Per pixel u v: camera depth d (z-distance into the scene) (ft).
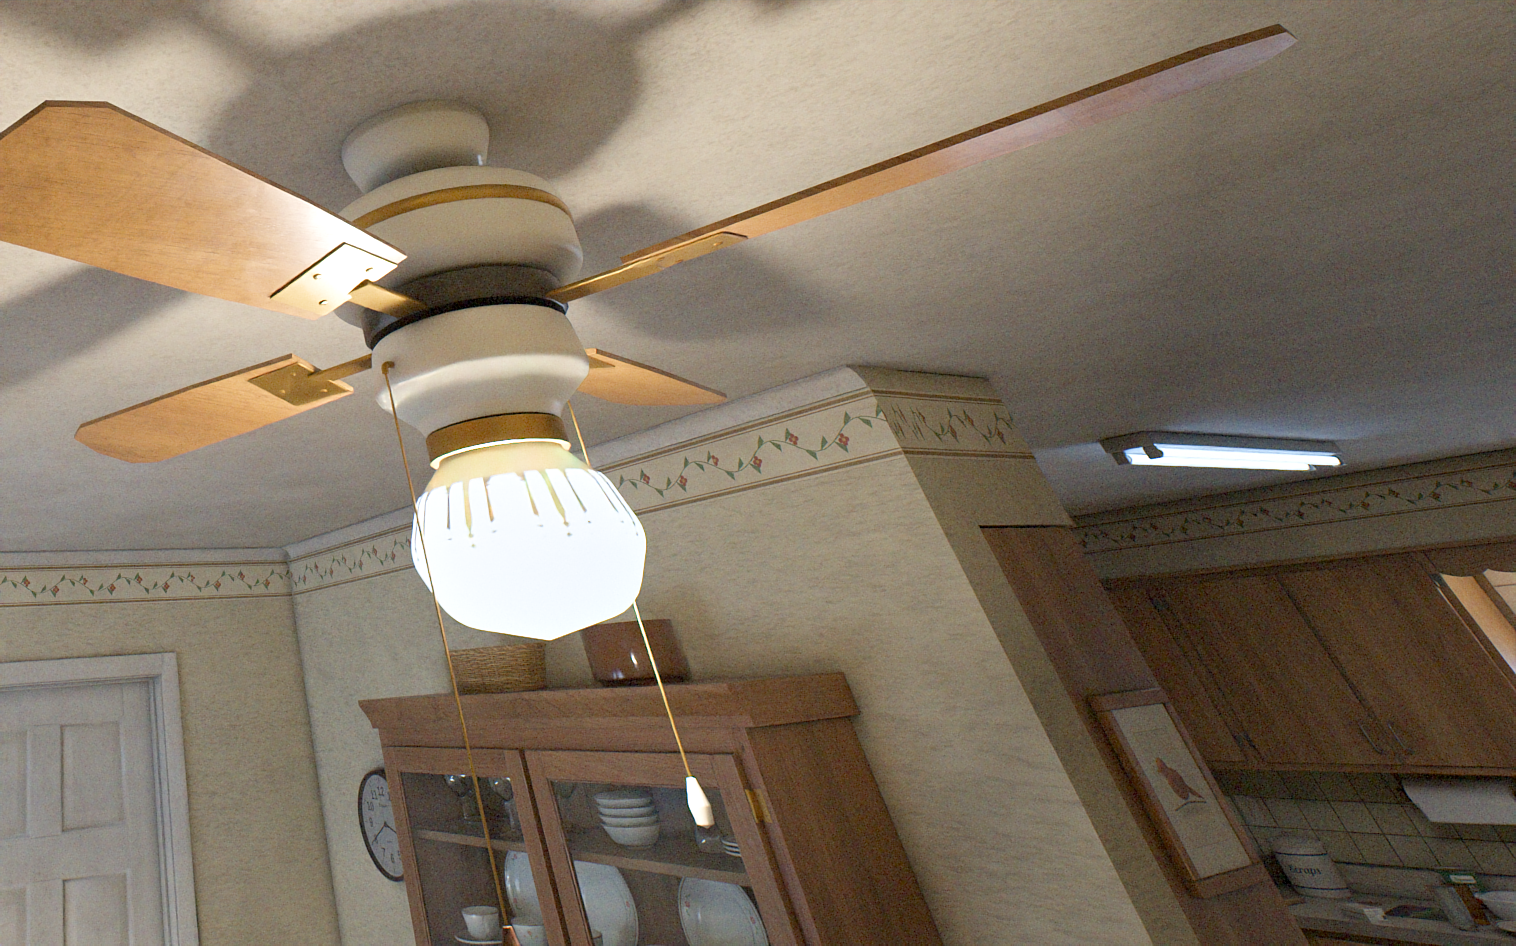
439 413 2.467
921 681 5.380
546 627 2.186
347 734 10.176
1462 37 2.929
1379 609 12.208
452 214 2.489
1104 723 5.018
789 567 6.149
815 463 6.090
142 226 1.958
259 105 2.810
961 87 2.994
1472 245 4.689
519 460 2.292
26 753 9.867
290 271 2.236
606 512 2.171
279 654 11.130
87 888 9.426
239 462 7.212
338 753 10.273
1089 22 2.718
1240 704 13.209
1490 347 6.672
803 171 3.450
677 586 6.862
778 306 4.799
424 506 2.384
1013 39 2.770
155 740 10.267
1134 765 4.893
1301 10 2.737
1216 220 4.158
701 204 3.644
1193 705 13.630
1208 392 7.380
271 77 2.685
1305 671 12.707
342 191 3.340
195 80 2.672
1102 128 3.309
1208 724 13.466
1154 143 3.441
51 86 2.650
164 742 10.143
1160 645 14.034
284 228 2.082
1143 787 4.847
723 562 6.567
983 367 6.196
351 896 9.724
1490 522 11.505
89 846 9.606
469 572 2.196
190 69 2.623
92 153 1.740
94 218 1.900
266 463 7.313
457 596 2.240
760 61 2.783
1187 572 13.845
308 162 3.138
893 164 1.876
